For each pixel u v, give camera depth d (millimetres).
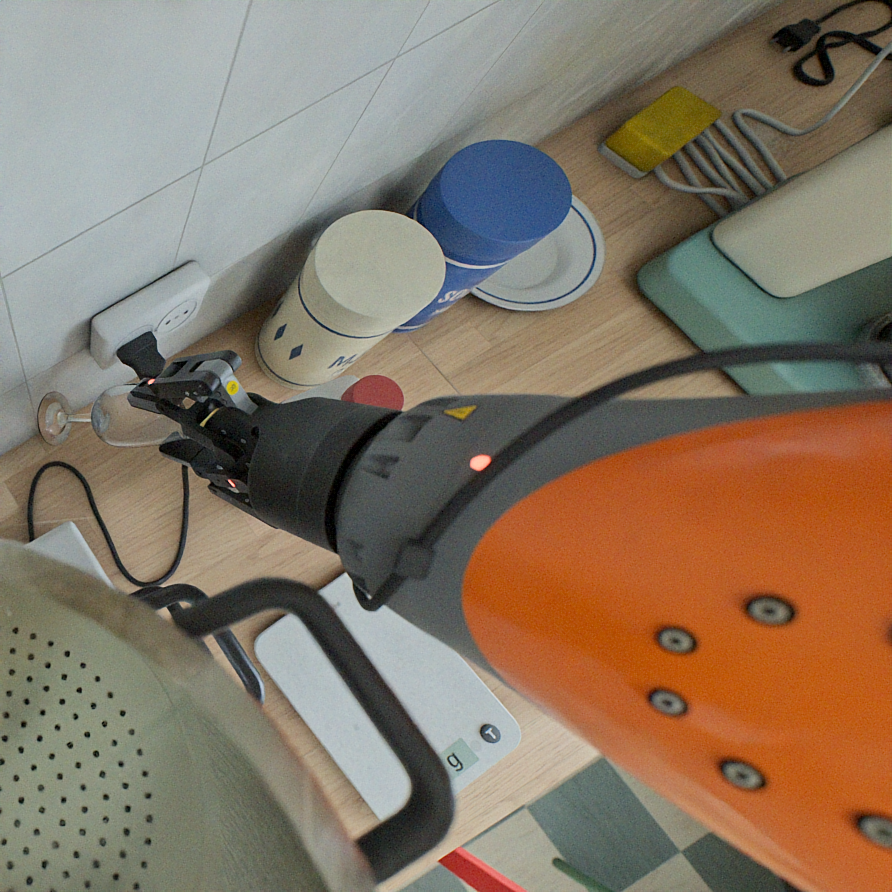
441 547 165
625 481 130
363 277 432
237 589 149
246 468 293
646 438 134
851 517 99
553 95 509
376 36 286
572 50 439
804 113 609
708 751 113
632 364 558
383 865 130
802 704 100
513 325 578
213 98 261
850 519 99
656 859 1187
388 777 471
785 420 119
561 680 140
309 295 455
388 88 339
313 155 365
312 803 110
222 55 239
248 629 526
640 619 121
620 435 139
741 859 1175
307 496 224
